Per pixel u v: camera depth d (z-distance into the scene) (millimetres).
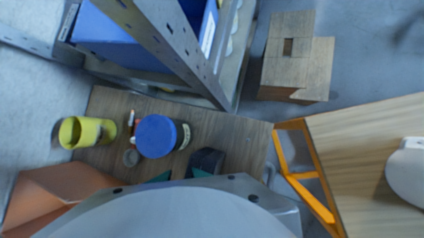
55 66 377
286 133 1020
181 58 145
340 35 995
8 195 348
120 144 398
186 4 287
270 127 285
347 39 979
